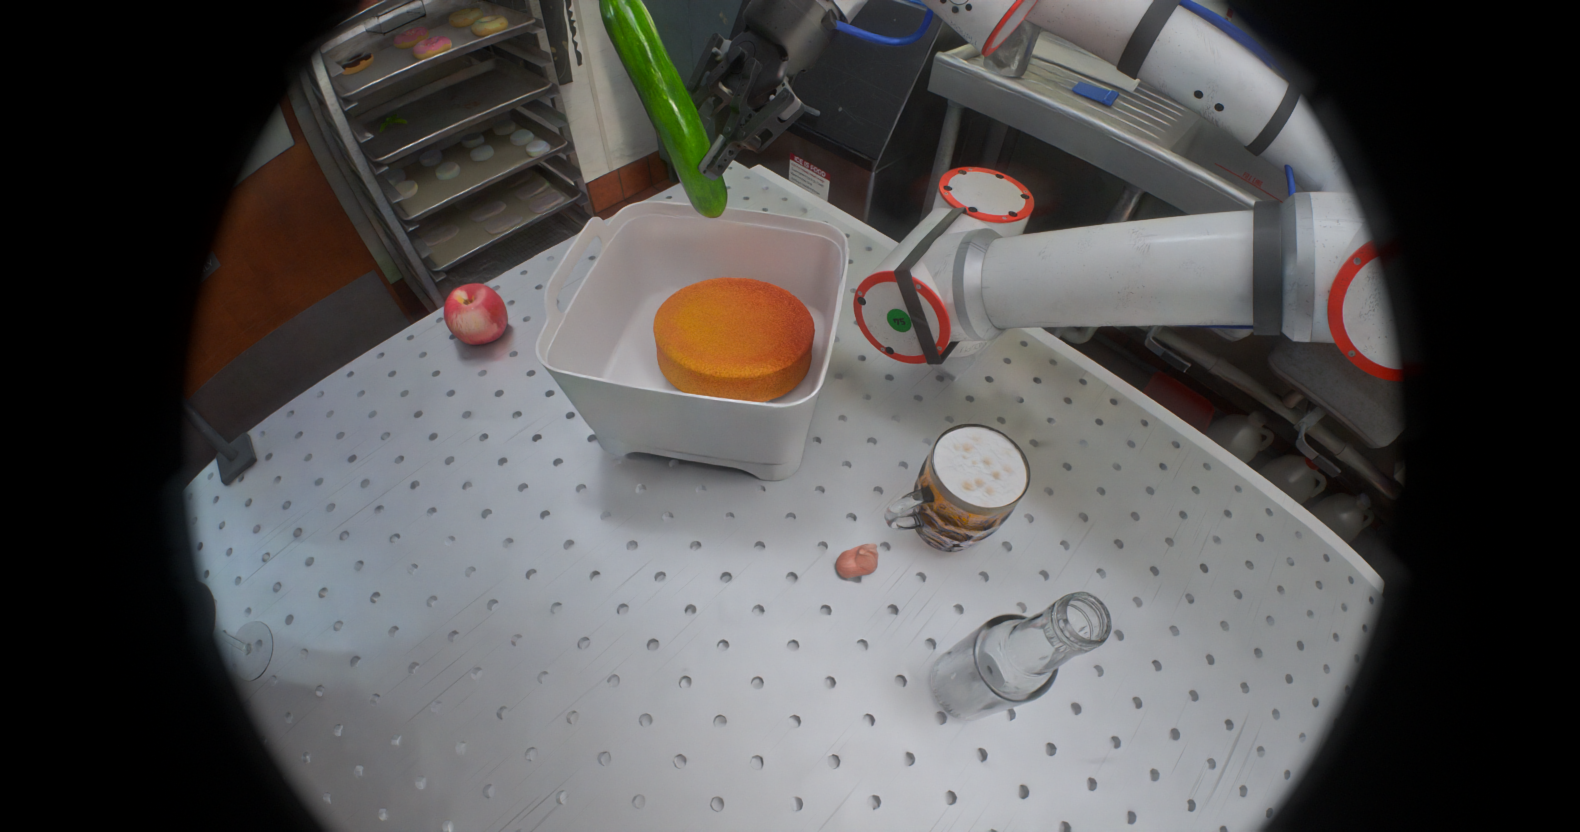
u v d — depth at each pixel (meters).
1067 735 0.494
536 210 1.409
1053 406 0.725
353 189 1.424
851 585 0.575
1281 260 0.329
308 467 0.626
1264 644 0.543
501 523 0.599
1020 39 1.014
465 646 0.520
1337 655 0.529
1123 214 1.058
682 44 1.762
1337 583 0.583
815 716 0.501
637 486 0.634
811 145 1.378
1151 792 0.462
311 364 1.595
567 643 0.529
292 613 0.521
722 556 0.588
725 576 0.588
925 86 1.226
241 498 0.594
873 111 1.252
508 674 0.508
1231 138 1.109
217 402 1.382
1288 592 0.578
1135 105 1.068
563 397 0.703
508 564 0.572
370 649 0.510
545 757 0.468
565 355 0.576
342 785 0.432
